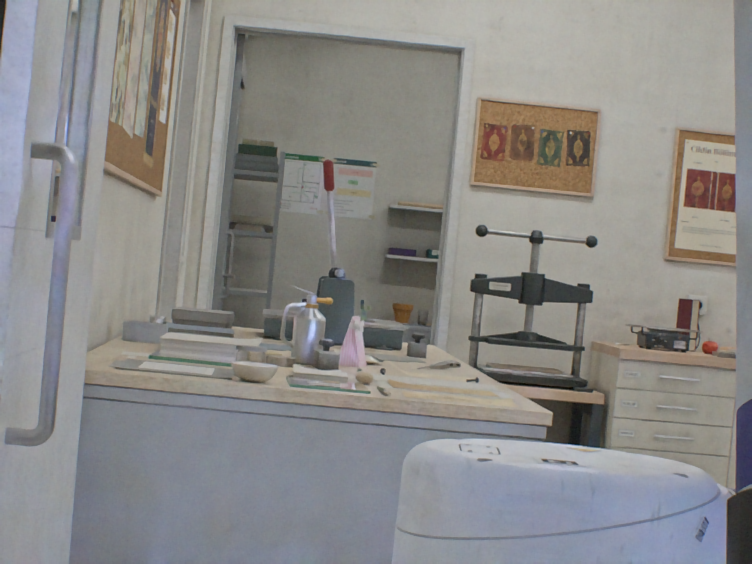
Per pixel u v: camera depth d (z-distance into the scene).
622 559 0.844
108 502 3.384
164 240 6.291
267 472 3.398
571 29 8.196
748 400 0.577
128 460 3.385
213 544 3.396
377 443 3.407
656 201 8.229
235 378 3.536
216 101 8.110
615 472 0.859
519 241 8.201
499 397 3.704
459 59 8.251
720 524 0.881
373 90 12.954
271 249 11.840
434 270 12.998
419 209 12.735
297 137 12.933
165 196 6.243
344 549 3.408
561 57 8.196
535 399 8.218
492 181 8.178
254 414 3.395
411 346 5.075
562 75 8.197
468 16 8.171
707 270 8.246
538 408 3.500
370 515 3.409
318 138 12.940
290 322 5.383
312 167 12.941
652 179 8.226
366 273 12.975
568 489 0.841
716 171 8.228
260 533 3.400
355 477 3.406
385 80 12.957
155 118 5.251
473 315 7.890
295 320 4.245
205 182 8.127
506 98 8.187
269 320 5.380
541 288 7.874
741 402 0.584
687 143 8.219
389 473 3.409
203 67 7.941
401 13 8.156
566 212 8.209
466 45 8.161
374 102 12.955
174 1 5.558
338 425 3.403
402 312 12.579
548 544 0.841
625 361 7.549
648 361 7.554
